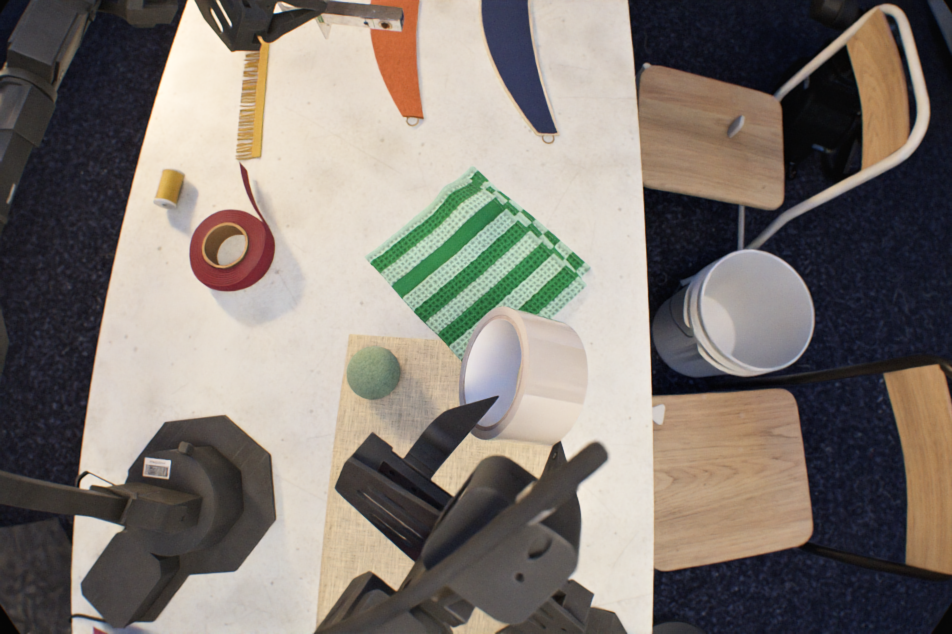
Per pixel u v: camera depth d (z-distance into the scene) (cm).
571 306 67.7
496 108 74.7
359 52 76.8
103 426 62.4
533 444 32.9
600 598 59.1
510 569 16.5
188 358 64.9
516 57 76.4
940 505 65.0
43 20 25.3
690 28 174.2
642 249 69.9
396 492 23.6
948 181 163.1
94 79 164.8
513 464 18.1
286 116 73.8
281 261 68.4
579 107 75.1
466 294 66.8
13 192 27.2
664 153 110.1
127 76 165.0
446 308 66.3
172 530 46.1
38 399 137.6
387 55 76.0
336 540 60.0
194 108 74.0
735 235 154.9
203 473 53.6
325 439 62.9
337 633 17.7
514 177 72.1
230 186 70.9
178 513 47.1
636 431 64.0
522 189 71.7
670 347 135.5
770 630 127.2
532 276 67.6
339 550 59.7
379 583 21.3
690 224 155.3
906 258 154.9
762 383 111.0
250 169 71.6
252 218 66.0
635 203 71.6
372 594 19.7
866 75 88.5
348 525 60.4
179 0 173.6
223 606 57.7
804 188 159.7
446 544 16.9
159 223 69.4
